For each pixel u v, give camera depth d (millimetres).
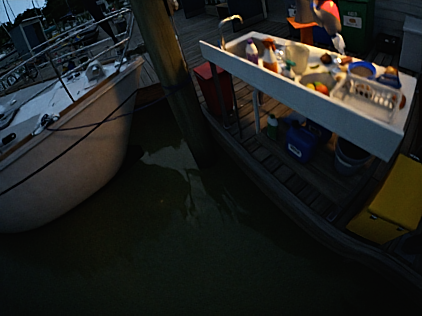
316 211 797
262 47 1637
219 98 1773
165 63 1689
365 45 2097
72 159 1617
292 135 1053
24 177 1158
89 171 1784
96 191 1951
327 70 947
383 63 1806
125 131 2380
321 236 607
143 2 1507
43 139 1389
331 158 937
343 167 752
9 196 924
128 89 2315
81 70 2714
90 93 1849
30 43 6949
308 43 1698
